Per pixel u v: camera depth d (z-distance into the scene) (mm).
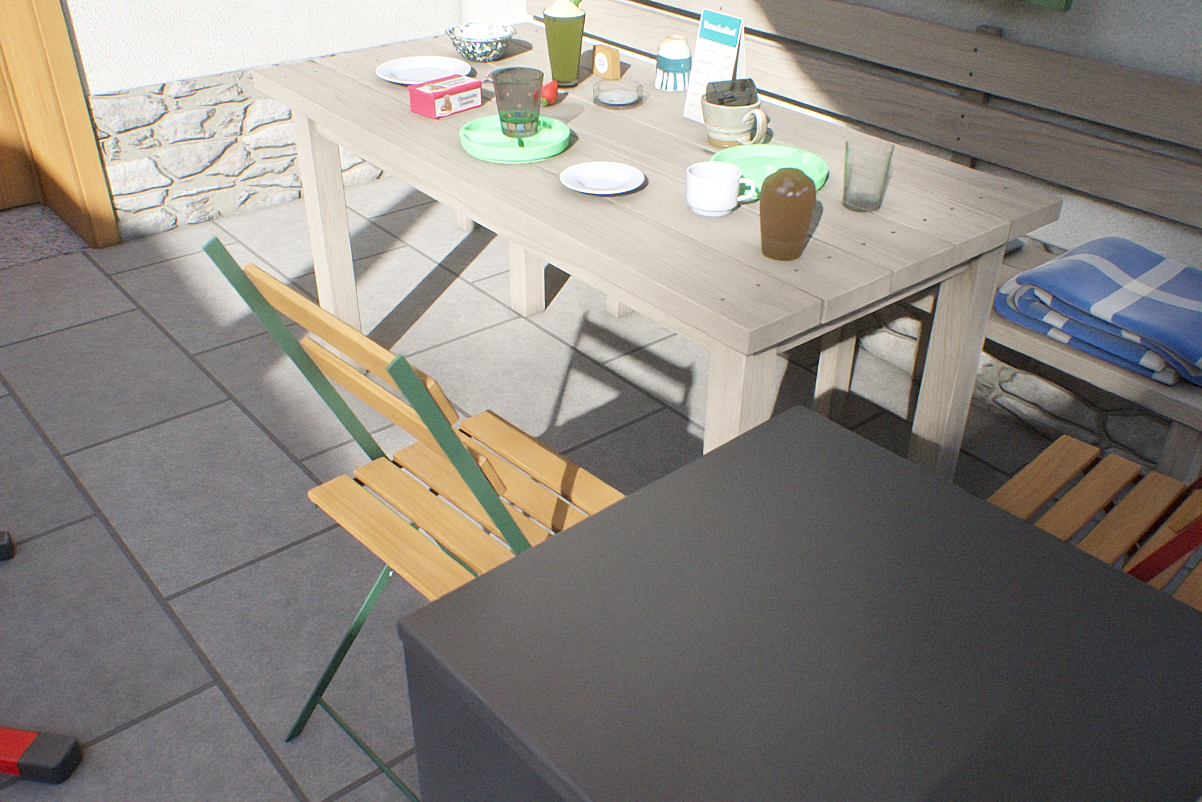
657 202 1799
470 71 2355
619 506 1244
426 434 1363
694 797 915
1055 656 1057
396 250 3418
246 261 3337
